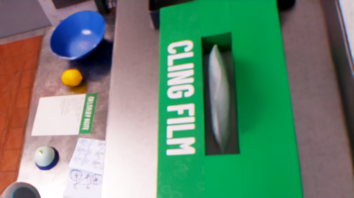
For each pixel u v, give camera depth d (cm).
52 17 249.7
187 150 35.4
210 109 39.0
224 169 33.1
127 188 44.1
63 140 115.2
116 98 49.9
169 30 41.9
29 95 253.8
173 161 35.6
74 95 120.1
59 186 109.3
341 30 36.0
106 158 47.0
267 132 32.6
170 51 40.7
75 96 119.7
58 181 110.1
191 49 39.6
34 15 264.7
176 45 40.6
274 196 30.3
